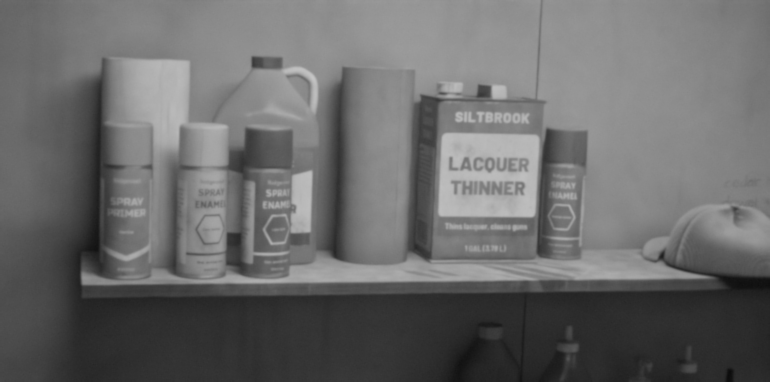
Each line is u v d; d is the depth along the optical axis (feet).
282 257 5.214
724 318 6.600
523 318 6.296
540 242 6.042
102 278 5.057
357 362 6.095
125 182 4.987
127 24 5.604
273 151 5.128
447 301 6.177
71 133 5.601
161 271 5.262
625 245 6.393
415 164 6.043
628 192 6.359
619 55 6.249
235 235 5.437
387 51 5.934
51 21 5.517
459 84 5.762
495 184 5.747
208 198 5.082
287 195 5.199
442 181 5.683
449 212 5.711
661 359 6.533
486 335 5.968
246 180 5.177
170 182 5.342
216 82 5.741
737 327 6.628
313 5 5.813
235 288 5.085
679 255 5.807
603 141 6.287
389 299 6.096
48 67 5.538
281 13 5.779
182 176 5.095
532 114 5.746
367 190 5.585
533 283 5.429
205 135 5.048
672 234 5.939
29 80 5.524
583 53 6.197
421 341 6.168
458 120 5.665
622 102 6.287
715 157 6.464
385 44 5.927
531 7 6.095
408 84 5.599
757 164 6.533
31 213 5.600
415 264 5.688
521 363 6.340
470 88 6.066
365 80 5.533
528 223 5.810
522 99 6.021
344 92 5.625
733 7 6.380
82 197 5.650
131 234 5.020
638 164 6.354
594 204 6.318
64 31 5.537
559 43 6.157
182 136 5.083
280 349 5.984
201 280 5.100
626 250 6.357
